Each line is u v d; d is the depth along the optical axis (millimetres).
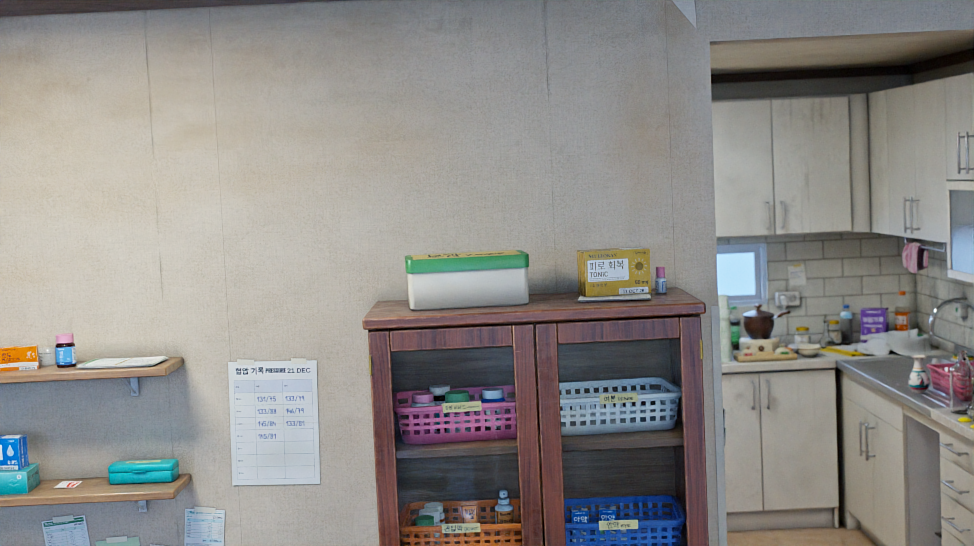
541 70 3079
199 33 3072
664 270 2989
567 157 3095
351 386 3134
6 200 3100
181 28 3071
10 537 3160
